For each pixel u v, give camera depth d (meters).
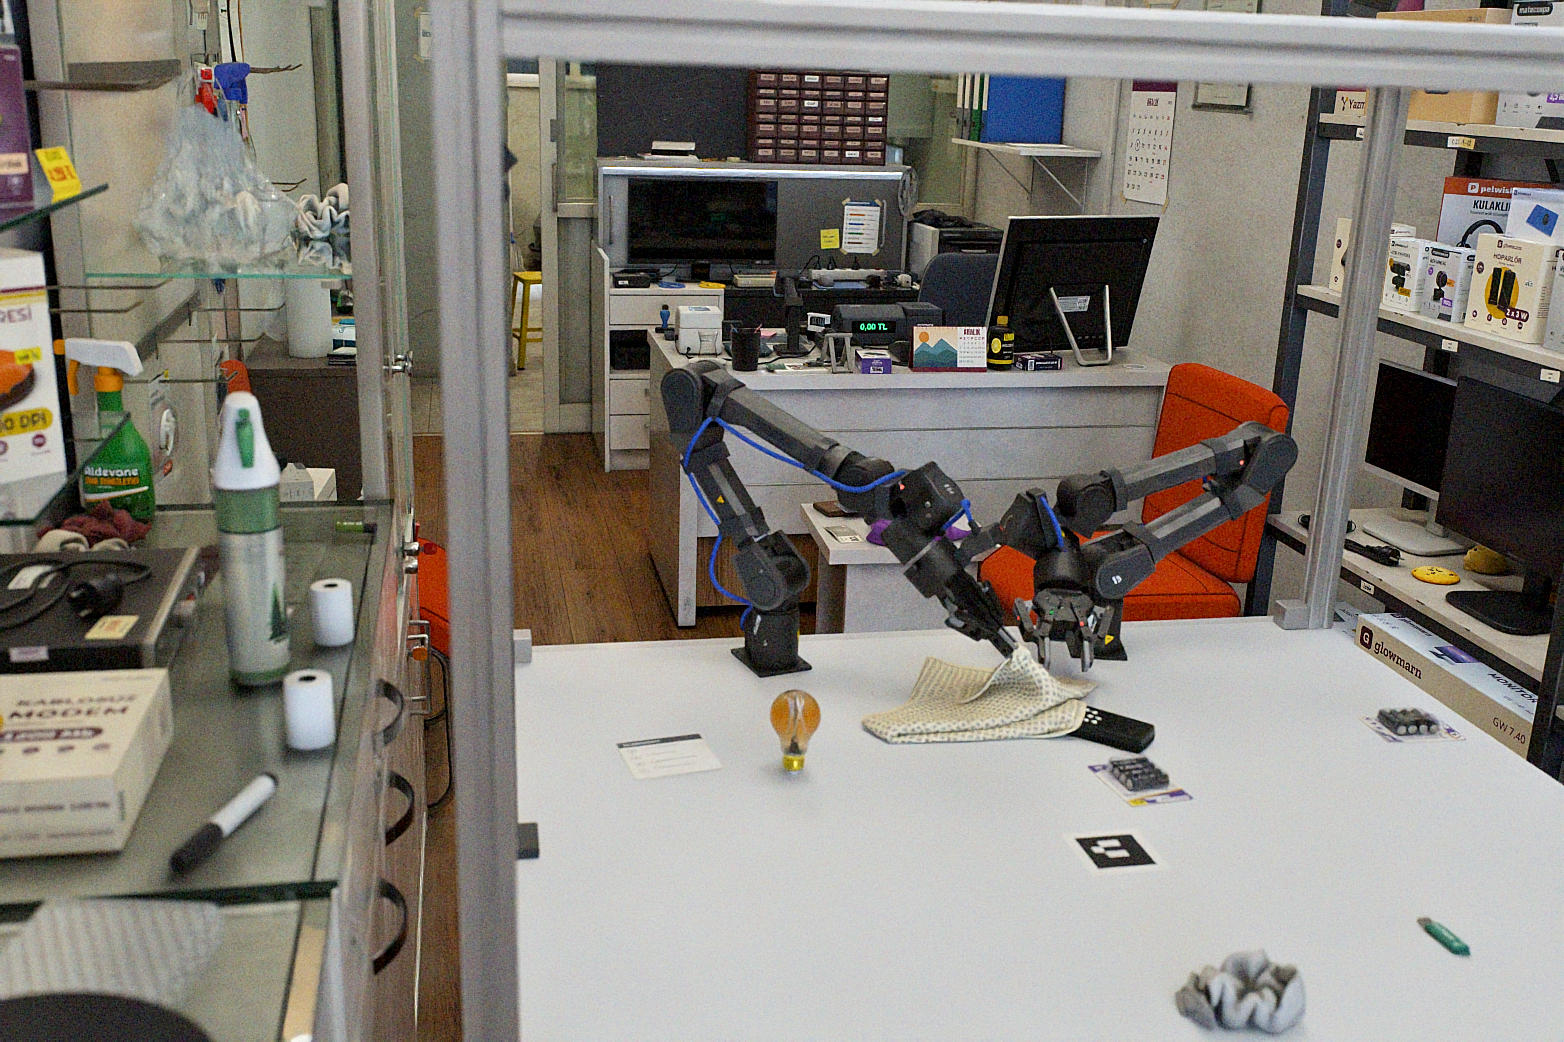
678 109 6.138
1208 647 2.210
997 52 0.953
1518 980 1.414
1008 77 5.530
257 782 1.198
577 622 4.357
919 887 1.537
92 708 1.214
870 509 1.924
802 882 1.539
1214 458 2.111
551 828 1.628
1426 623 2.876
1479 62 1.029
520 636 2.062
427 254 7.371
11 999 0.773
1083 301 4.538
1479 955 1.452
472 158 0.919
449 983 2.653
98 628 1.396
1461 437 2.945
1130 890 1.546
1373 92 2.093
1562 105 2.533
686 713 1.925
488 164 0.913
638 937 1.433
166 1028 0.755
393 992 1.751
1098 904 1.518
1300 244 3.259
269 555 1.392
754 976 1.378
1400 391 3.289
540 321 9.200
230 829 1.146
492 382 0.952
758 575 2.018
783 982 1.371
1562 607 2.503
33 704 1.217
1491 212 2.988
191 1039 0.747
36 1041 0.742
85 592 1.413
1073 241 4.439
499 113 0.906
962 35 0.955
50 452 1.373
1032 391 4.368
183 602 1.510
